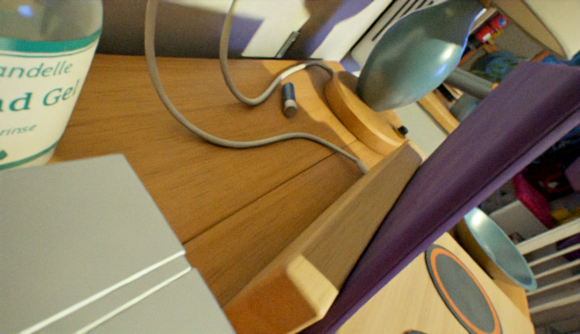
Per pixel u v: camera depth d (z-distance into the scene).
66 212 0.076
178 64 0.295
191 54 0.350
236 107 0.311
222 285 0.190
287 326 0.150
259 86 0.366
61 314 0.066
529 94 0.132
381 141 0.449
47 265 0.069
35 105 0.125
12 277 0.065
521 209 2.641
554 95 0.102
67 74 0.125
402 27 0.419
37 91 0.121
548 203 3.035
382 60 0.432
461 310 0.296
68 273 0.070
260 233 0.232
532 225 2.638
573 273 2.036
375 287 0.147
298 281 0.143
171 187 0.209
